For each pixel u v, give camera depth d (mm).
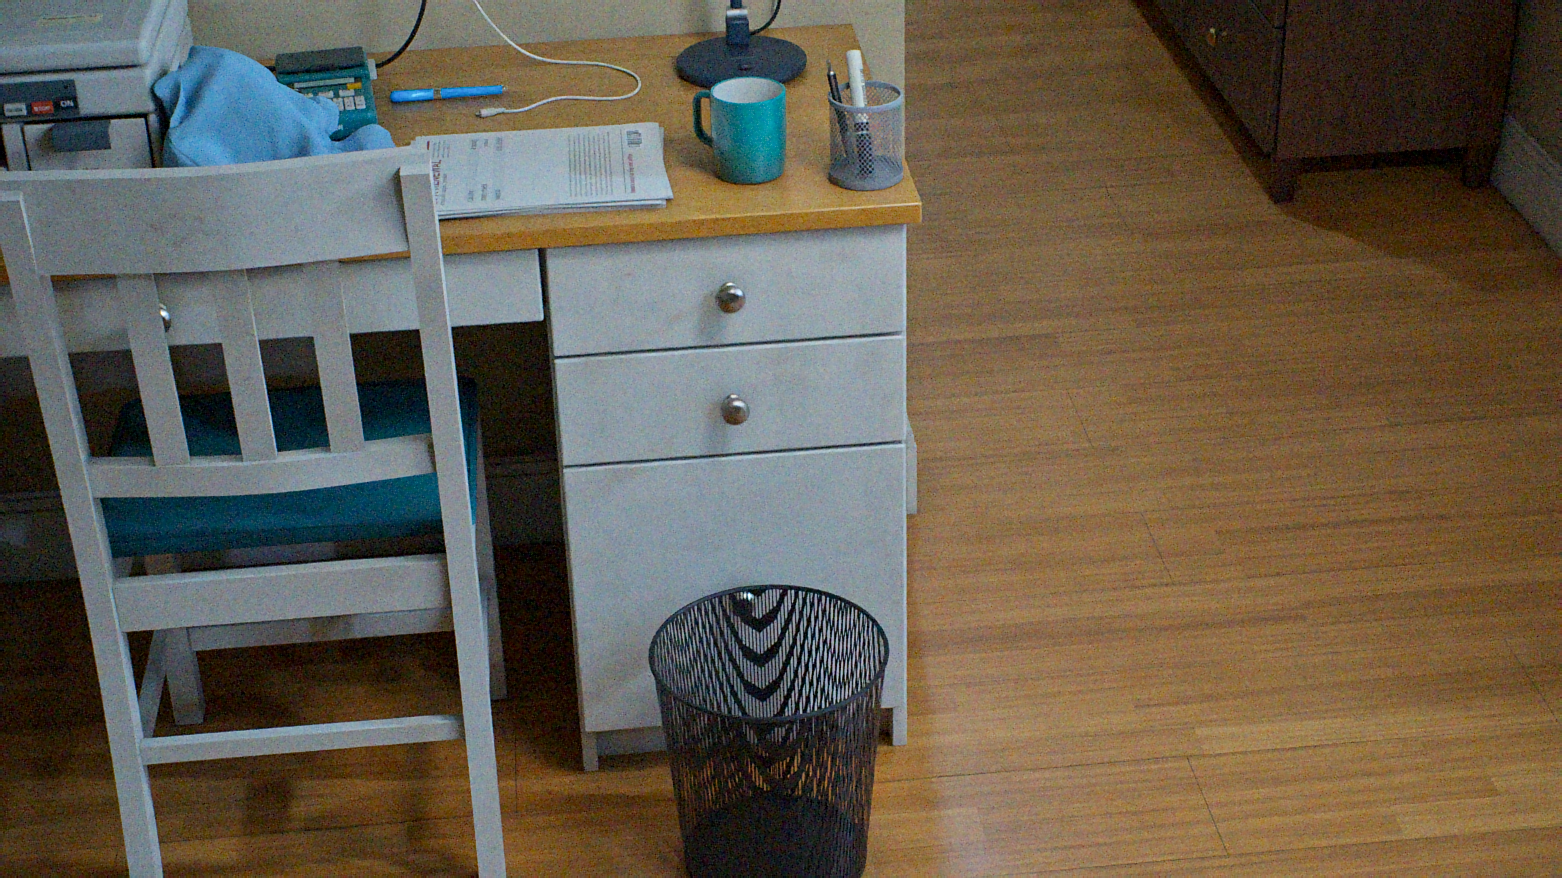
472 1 3078
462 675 2674
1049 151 4656
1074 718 3057
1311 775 2941
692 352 2696
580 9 3097
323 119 2727
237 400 2468
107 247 2342
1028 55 5112
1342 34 4255
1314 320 4001
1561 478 3536
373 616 3048
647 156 2725
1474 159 4406
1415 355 3883
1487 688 3087
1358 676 3118
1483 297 4057
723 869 2726
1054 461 3621
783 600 2812
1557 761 2951
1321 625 3222
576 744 3039
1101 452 3641
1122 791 2925
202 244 2341
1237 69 4486
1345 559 3362
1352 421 3701
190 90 2634
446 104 2913
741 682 2852
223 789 2979
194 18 3053
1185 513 3481
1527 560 3346
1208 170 4554
